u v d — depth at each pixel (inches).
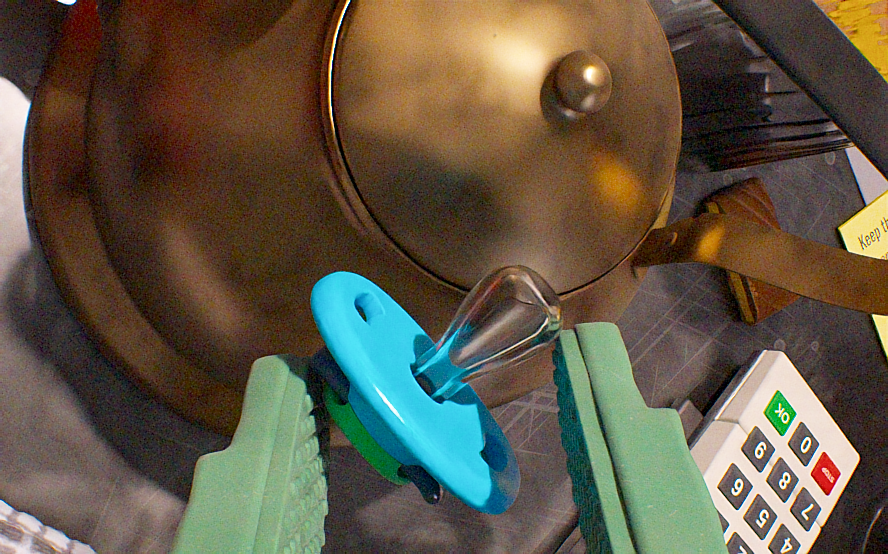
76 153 13.68
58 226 13.88
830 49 7.56
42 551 12.30
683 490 5.61
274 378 7.15
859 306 10.31
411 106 9.93
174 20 11.06
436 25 9.98
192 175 10.85
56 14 14.67
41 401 14.55
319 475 7.26
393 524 16.95
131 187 11.55
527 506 18.05
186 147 10.84
